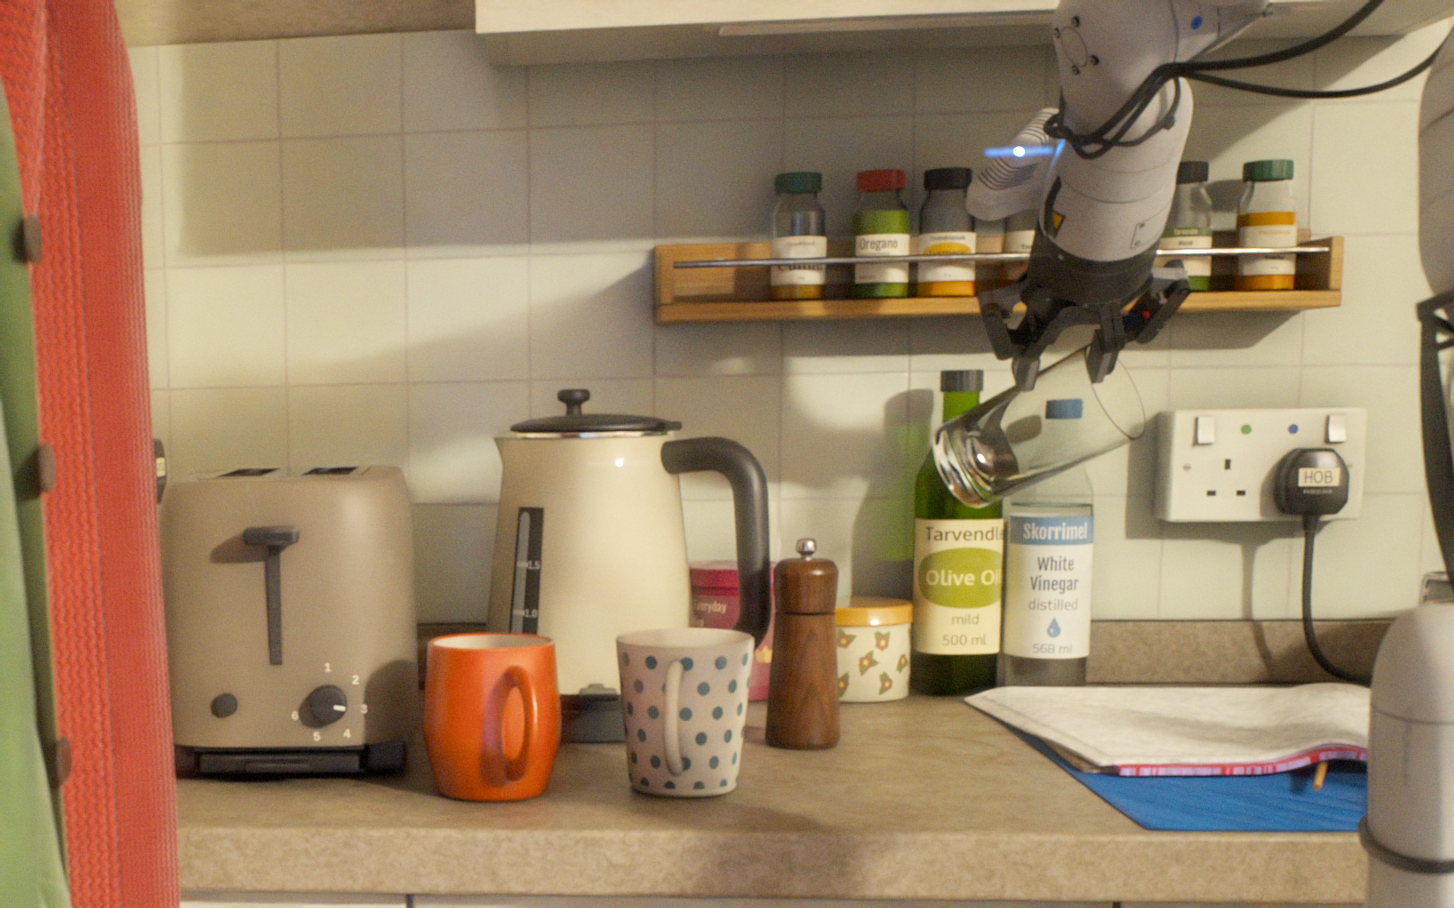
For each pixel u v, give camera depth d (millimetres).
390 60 1468
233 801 1114
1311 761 1088
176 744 1177
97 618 810
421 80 1467
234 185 1503
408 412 1514
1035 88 1400
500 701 1070
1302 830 966
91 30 788
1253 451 1386
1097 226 1091
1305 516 1375
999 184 1133
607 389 1487
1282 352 1406
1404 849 633
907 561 1476
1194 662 1449
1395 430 1403
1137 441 1434
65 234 790
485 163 1471
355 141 1483
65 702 804
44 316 786
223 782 1171
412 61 1466
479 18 1169
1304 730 1143
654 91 1443
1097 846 975
